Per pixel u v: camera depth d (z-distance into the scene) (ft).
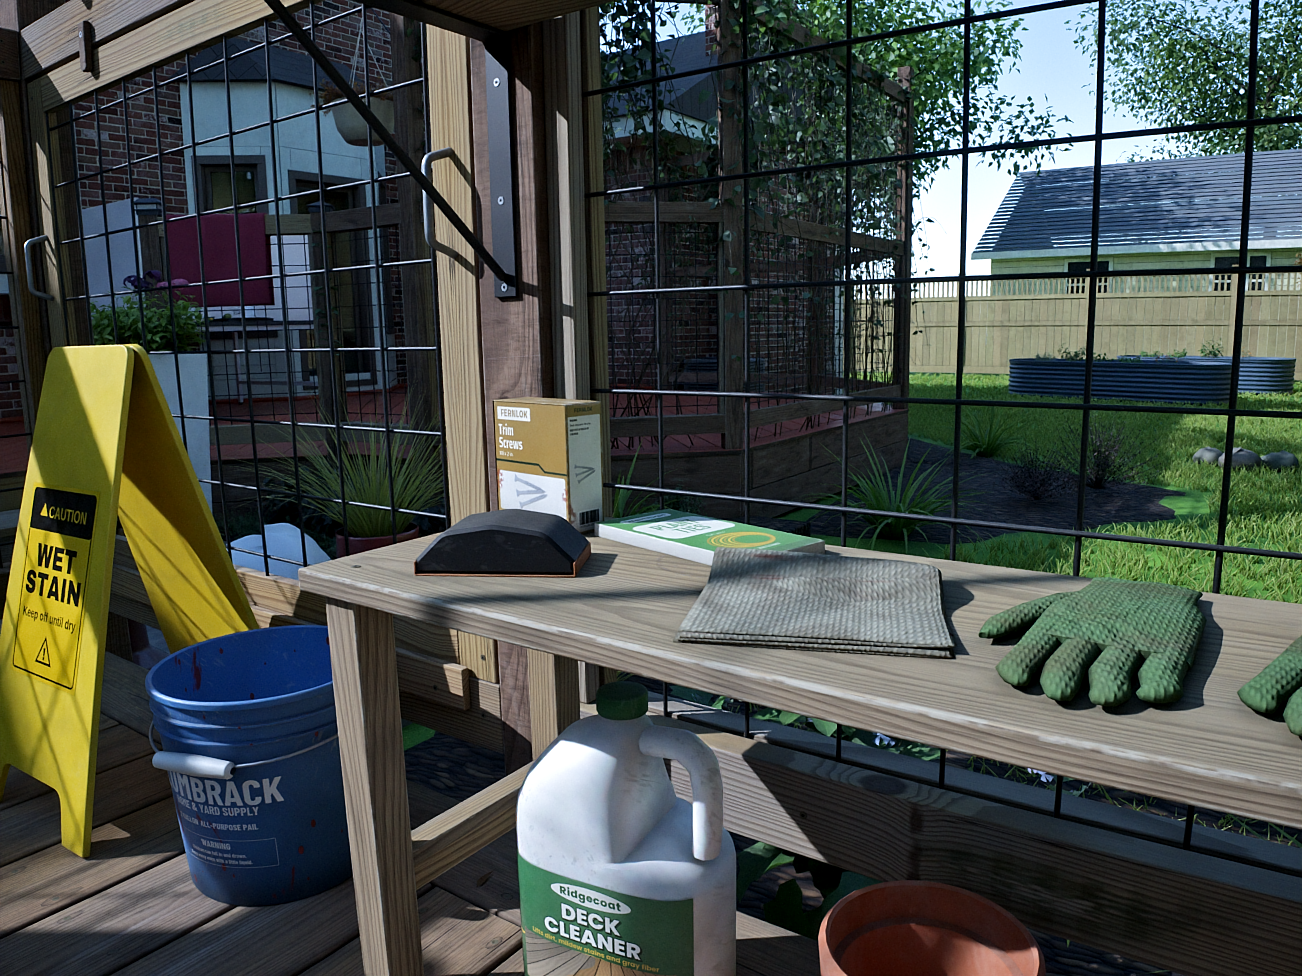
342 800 3.103
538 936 2.410
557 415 2.619
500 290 3.151
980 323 57.159
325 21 3.561
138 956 2.752
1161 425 27.483
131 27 4.391
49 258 5.259
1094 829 2.394
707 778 2.271
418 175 2.770
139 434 3.723
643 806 2.367
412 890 2.535
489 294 3.206
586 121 3.049
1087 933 2.338
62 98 4.893
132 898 3.041
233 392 26.956
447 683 3.615
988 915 2.230
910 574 1.984
